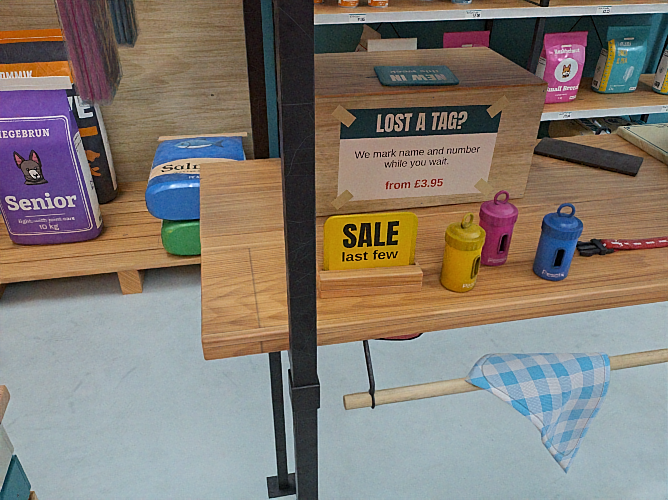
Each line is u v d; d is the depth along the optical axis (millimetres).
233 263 661
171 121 2429
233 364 1772
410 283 609
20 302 2023
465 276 603
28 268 1975
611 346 1854
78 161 1960
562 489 1416
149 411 1614
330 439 1537
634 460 1489
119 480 1428
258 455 1493
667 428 1577
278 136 2547
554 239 607
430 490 1411
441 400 1656
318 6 2008
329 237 585
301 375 564
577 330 1919
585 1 2132
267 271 648
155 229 2201
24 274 1945
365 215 576
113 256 2042
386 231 589
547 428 606
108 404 1634
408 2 2087
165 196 1892
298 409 587
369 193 745
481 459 1488
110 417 1595
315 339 541
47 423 1575
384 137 704
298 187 448
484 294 615
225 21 2252
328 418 1597
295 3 373
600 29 2616
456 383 607
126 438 1535
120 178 2524
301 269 493
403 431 1562
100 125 2213
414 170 739
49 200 1999
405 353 1819
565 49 2265
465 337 1885
